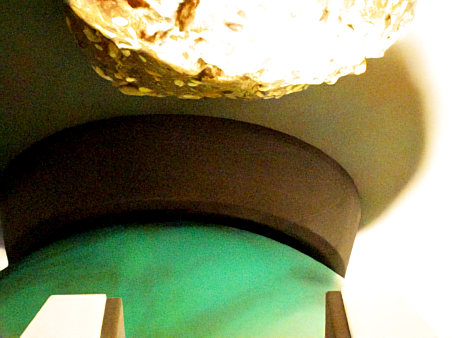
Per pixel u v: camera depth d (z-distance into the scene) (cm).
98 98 39.4
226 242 37.7
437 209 46.4
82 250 37.2
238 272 35.8
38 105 39.8
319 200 41.8
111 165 39.9
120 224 39.9
